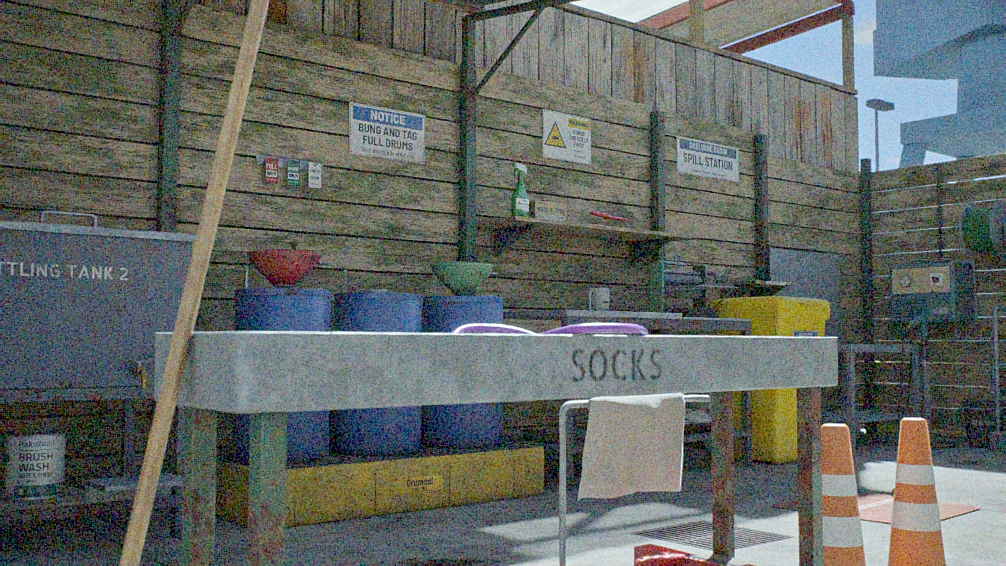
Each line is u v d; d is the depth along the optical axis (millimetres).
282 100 4281
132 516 1252
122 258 3160
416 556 2967
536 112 5222
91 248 3101
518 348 1479
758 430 5266
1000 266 6448
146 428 3844
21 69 3617
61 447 3136
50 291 3018
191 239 3300
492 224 4807
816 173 6864
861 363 7118
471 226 4832
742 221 6306
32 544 3121
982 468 5097
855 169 7360
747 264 6319
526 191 5174
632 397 2121
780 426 5193
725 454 2158
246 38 1378
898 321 6674
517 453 4089
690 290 5287
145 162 3890
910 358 6730
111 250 3139
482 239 4952
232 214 4112
